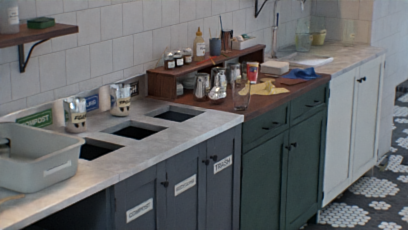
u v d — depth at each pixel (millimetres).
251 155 3451
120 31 3379
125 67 3451
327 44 4974
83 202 2658
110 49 3337
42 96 3013
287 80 3958
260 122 3500
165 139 2958
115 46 3364
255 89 3726
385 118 5477
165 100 3540
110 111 3288
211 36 4063
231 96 3622
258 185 3587
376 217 4468
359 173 4819
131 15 3430
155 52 3637
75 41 3131
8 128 2747
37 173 2386
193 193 3072
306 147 4022
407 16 7049
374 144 5007
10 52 2829
